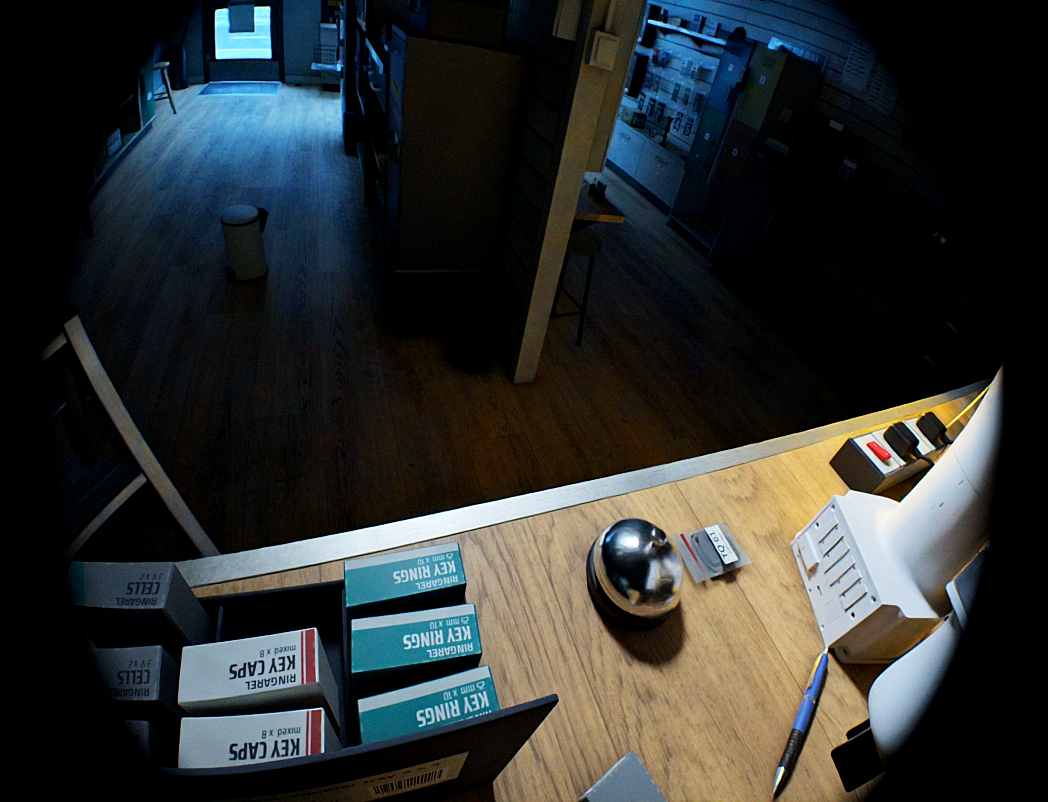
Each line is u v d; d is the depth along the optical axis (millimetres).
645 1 1124
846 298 2734
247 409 1450
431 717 196
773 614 377
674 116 4005
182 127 3288
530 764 266
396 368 1750
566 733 283
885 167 2354
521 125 1529
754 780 278
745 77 2745
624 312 2469
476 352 1924
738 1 3115
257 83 4655
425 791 207
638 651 332
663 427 1848
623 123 4253
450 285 1747
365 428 1507
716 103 3027
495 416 1681
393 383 1688
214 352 1596
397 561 245
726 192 3067
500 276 1863
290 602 285
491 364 1895
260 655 196
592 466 1609
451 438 1558
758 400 2152
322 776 131
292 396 1534
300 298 1936
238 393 1488
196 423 1361
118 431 597
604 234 3238
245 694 183
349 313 1933
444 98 1370
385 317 1967
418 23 1320
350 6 2720
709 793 269
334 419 1505
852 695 332
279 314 1830
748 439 1917
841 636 346
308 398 1544
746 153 2858
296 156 3151
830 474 532
